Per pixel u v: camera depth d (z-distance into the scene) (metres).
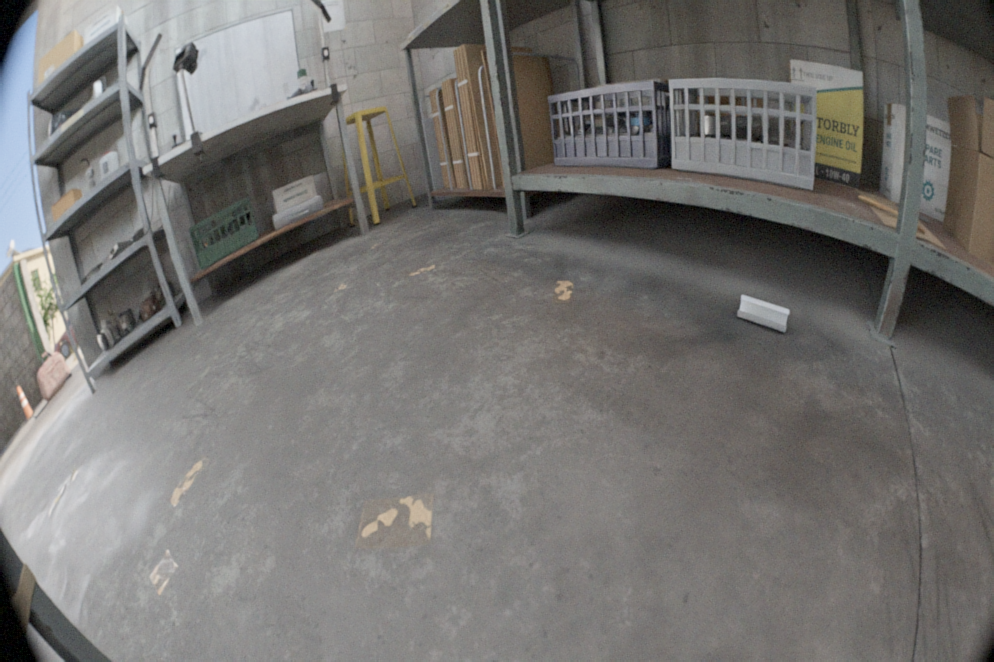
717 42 0.917
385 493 0.371
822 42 0.595
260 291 1.320
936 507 0.120
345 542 0.315
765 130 0.564
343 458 0.425
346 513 0.348
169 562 0.242
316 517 0.343
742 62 0.877
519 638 0.225
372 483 0.386
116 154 0.814
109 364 1.061
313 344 0.741
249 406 0.557
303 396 0.564
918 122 0.191
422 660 0.212
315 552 0.302
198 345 0.929
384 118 2.322
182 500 0.342
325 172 2.109
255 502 0.357
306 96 1.294
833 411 0.311
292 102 1.252
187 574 0.238
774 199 0.496
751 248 0.790
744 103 0.757
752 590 0.200
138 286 1.212
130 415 0.572
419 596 0.264
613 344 0.551
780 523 0.237
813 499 0.237
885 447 0.227
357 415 0.501
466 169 1.633
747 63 0.864
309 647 0.210
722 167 0.683
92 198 0.715
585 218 1.222
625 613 0.225
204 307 1.425
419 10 2.117
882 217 0.368
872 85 0.501
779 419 0.339
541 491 0.350
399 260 1.179
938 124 0.256
